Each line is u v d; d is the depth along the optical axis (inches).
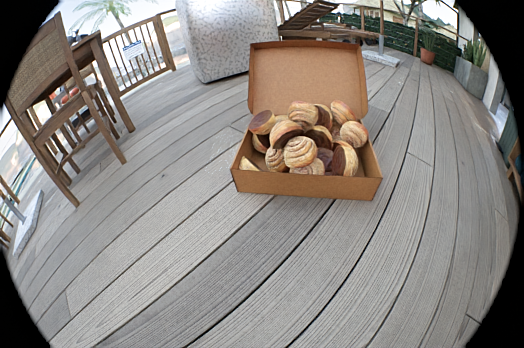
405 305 9.95
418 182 18.23
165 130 36.46
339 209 18.24
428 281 10.44
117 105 34.13
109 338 9.92
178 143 31.56
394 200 17.47
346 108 19.03
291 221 18.29
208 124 34.31
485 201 12.26
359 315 10.87
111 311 12.37
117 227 20.47
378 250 14.34
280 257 15.94
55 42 8.96
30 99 9.95
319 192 18.83
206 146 29.26
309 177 17.35
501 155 15.55
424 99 34.60
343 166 16.47
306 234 17.15
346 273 13.73
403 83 42.66
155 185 24.94
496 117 28.18
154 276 15.63
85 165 35.82
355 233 16.09
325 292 13.02
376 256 14.01
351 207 18.11
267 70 24.15
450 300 7.84
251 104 25.09
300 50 22.37
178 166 26.98
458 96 38.95
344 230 16.56
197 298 14.00
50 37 7.40
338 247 15.55
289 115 20.16
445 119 27.39
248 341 11.04
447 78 58.08
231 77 55.14
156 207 22.03
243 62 50.76
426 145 22.45
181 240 18.38
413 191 17.58
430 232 13.62
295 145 18.07
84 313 11.32
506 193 10.15
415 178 18.75
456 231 12.37
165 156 29.52
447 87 45.11
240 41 45.56
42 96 23.12
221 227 18.95
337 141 20.35
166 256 17.19
